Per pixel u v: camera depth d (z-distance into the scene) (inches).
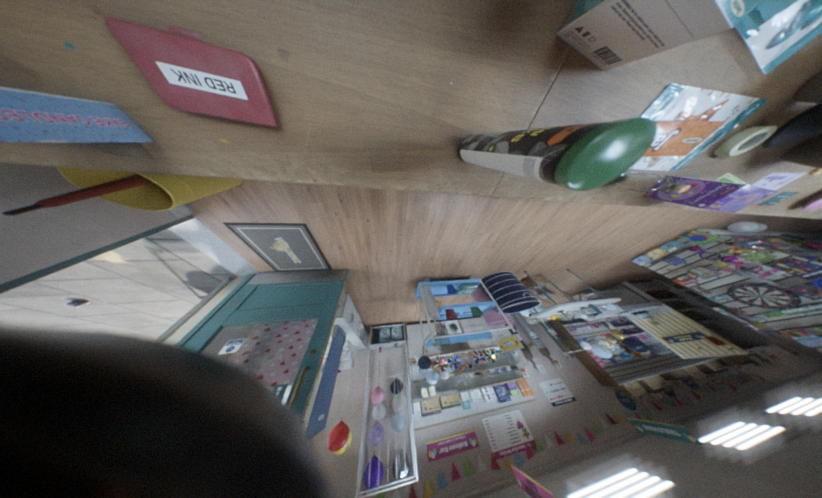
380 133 8.40
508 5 5.91
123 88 6.15
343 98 7.20
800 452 81.68
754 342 112.98
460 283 87.45
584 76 7.77
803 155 12.74
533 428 114.71
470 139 8.19
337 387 121.86
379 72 6.75
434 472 94.60
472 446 104.37
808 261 63.73
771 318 69.79
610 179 3.99
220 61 5.66
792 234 103.34
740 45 7.69
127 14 5.06
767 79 8.98
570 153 3.56
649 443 108.73
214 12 5.23
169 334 46.12
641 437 116.38
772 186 16.64
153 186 27.97
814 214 23.34
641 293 138.17
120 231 30.33
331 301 55.66
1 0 4.65
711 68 8.23
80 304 61.31
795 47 7.75
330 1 5.36
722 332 123.82
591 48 6.75
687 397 141.72
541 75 7.53
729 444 91.17
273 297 54.90
